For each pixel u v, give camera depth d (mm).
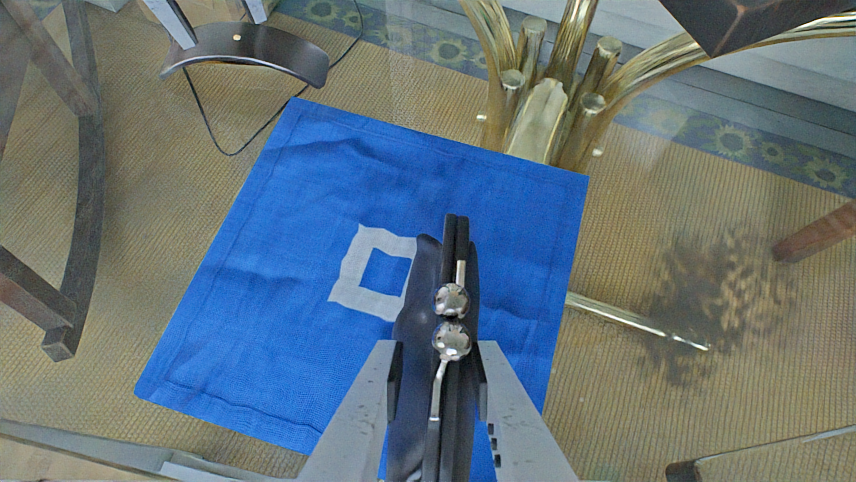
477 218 248
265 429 205
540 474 87
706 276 238
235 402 209
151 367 214
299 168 258
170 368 214
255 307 226
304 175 257
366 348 220
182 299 227
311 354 218
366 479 92
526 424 105
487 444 204
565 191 256
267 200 250
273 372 214
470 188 256
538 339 223
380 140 267
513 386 125
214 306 226
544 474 87
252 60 262
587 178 260
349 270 235
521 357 220
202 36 269
